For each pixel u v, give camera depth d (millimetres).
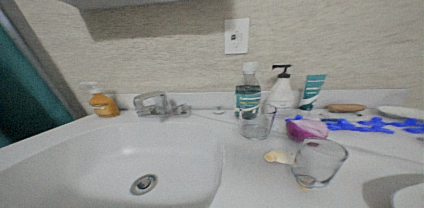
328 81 422
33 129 464
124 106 523
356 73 402
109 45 420
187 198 274
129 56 433
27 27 413
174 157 399
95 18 384
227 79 446
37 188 260
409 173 187
